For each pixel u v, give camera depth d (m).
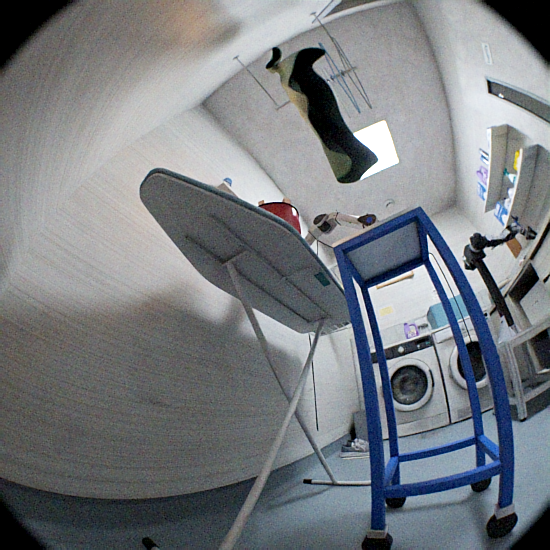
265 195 1.747
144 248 0.604
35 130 0.090
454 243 2.045
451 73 0.700
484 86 0.438
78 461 0.200
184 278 0.722
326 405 1.320
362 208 2.441
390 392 0.542
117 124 0.355
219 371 0.703
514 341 0.564
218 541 0.237
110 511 0.174
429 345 1.388
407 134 1.523
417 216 0.471
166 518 0.267
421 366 1.328
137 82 0.249
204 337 0.707
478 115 0.787
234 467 0.548
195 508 0.349
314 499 0.507
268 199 1.772
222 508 0.410
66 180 0.297
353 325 0.477
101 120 0.258
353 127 1.566
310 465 0.887
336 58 0.987
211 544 0.219
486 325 0.264
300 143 1.755
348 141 0.547
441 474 0.396
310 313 0.953
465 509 0.149
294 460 0.811
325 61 1.025
